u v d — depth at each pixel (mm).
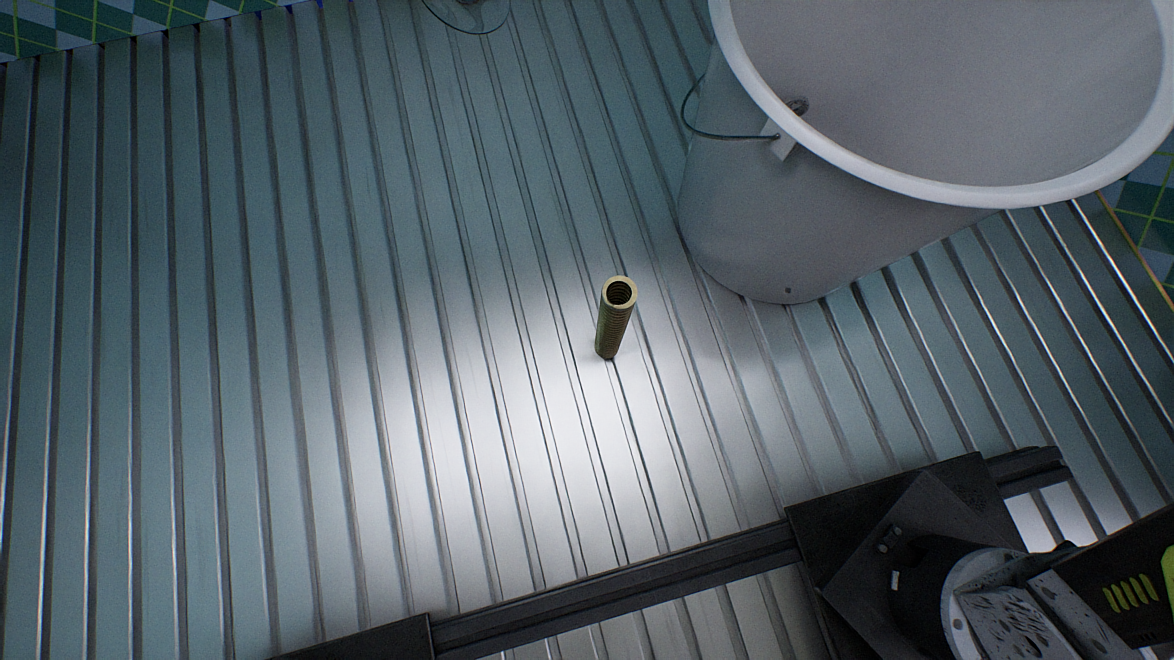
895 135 481
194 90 587
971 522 398
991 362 488
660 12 618
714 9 282
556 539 443
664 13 633
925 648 353
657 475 459
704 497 453
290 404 479
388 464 474
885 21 421
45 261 524
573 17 631
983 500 417
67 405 480
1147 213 506
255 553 441
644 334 502
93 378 491
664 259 521
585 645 419
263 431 473
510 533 445
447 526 447
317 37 609
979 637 309
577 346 494
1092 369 491
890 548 393
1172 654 249
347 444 469
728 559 415
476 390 482
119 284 516
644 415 475
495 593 442
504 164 556
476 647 393
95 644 429
